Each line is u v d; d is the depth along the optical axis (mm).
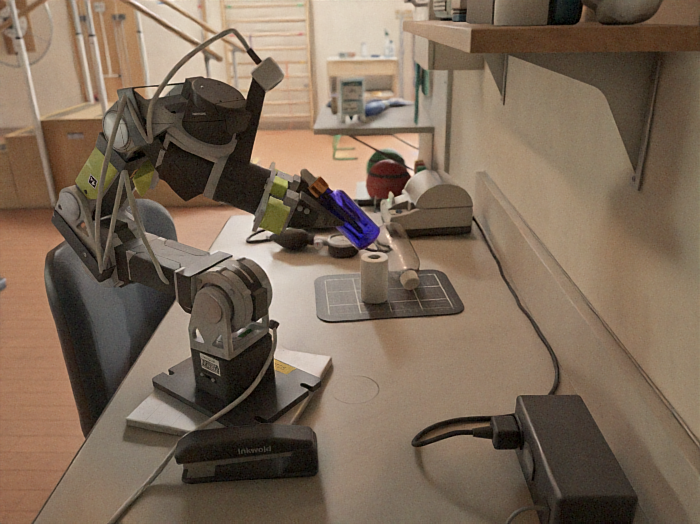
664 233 549
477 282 1033
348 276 1061
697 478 458
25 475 1639
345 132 2156
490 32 456
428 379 761
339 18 6152
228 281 641
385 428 673
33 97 3689
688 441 494
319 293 998
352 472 608
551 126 877
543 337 843
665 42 456
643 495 549
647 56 553
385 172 2329
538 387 740
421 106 2617
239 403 689
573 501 487
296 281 1052
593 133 717
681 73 514
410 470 609
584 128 746
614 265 662
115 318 916
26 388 2034
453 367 786
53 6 6145
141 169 645
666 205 545
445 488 585
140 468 619
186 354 830
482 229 1285
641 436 553
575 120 777
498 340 848
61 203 721
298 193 641
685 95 509
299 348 839
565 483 502
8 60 6368
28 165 3889
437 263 1115
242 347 685
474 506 562
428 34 743
